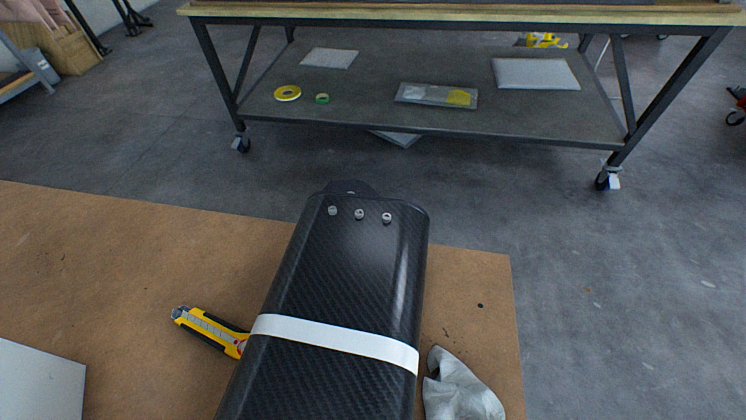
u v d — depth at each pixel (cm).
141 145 238.3
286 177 206.0
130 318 52.4
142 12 441.6
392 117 187.8
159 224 65.4
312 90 213.7
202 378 45.8
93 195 72.3
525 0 126.8
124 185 210.3
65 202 71.3
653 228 164.4
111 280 57.4
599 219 170.1
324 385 30.9
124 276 57.8
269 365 32.4
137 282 56.8
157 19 419.1
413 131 183.0
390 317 35.0
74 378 44.9
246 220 64.7
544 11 126.1
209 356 47.7
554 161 200.9
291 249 42.5
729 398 115.6
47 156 236.3
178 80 303.0
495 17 127.6
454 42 321.1
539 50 231.6
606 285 146.0
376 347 32.9
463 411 40.4
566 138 166.2
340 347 33.1
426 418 39.3
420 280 40.1
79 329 51.7
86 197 72.0
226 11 149.5
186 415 42.9
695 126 214.8
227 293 54.3
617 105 235.5
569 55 224.0
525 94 195.3
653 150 202.1
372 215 44.4
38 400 38.5
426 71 221.3
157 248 61.4
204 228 64.0
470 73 215.9
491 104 190.5
